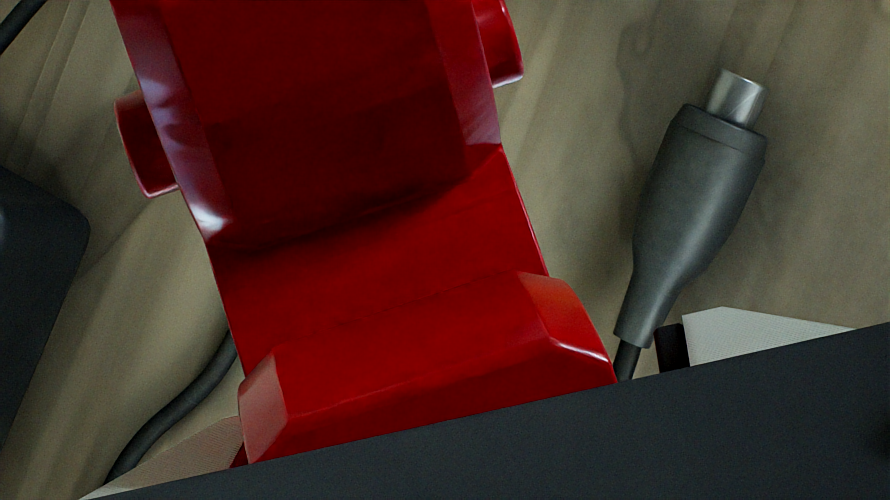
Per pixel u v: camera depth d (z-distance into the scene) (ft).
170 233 1.666
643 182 1.517
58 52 1.707
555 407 0.250
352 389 0.338
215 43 0.361
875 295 1.452
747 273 1.487
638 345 1.473
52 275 1.640
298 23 0.362
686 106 1.449
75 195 1.700
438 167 0.394
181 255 1.662
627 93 1.521
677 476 0.229
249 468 0.256
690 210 1.435
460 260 0.397
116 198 1.685
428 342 0.344
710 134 1.429
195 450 0.434
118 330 1.684
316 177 0.384
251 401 0.349
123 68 1.683
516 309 0.345
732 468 0.228
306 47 0.364
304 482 0.249
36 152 1.715
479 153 0.398
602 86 1.529
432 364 0.338
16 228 1.572
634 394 0.248
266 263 0.399
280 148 0.376
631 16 1.520
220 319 1.648
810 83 1.470
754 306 1.485
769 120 1.481
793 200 1.474
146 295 1.674
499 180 0.402
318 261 0.399
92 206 1.694
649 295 1.463
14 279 1.597
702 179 1.431
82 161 1.698
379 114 0.376
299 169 0.381
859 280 1.456
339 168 0.384
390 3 0.363
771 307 1.480
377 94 0.373
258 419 0.342
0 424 1.675
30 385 1.716
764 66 1.482
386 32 0.366
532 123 1.549
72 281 1.676
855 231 1.457
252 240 0.398
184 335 1.661
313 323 0.395
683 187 1.436
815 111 1.468
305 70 0.366
